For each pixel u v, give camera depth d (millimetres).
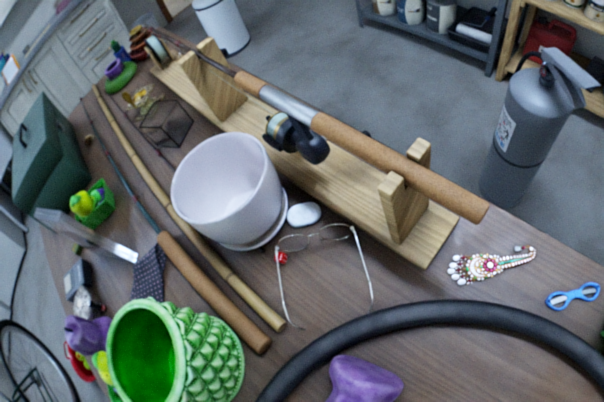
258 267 471
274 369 397
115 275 444
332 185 526
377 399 321
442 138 1506
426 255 471
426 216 501
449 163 1439
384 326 407
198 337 309
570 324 433
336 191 521
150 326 340
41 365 731
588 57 1672
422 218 500
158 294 433
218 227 371
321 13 2052
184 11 2259
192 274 431
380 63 1765
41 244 1141
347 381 323
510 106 884
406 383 396
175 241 467
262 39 1924
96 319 373
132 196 506
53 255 443
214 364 321
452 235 503
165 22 2150
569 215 1319
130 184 542
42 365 736
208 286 426
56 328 911
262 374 392
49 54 977
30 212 370
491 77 1716
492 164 1154
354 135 363
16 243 954
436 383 397
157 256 465
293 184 545
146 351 330
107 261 455
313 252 487
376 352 417
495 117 1573
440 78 1704
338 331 401
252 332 397
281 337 421
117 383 237
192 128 612
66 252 452
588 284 454
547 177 1409
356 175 536
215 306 410
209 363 313
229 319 402
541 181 1399
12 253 899
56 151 420
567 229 1288
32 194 370
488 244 496
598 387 384
